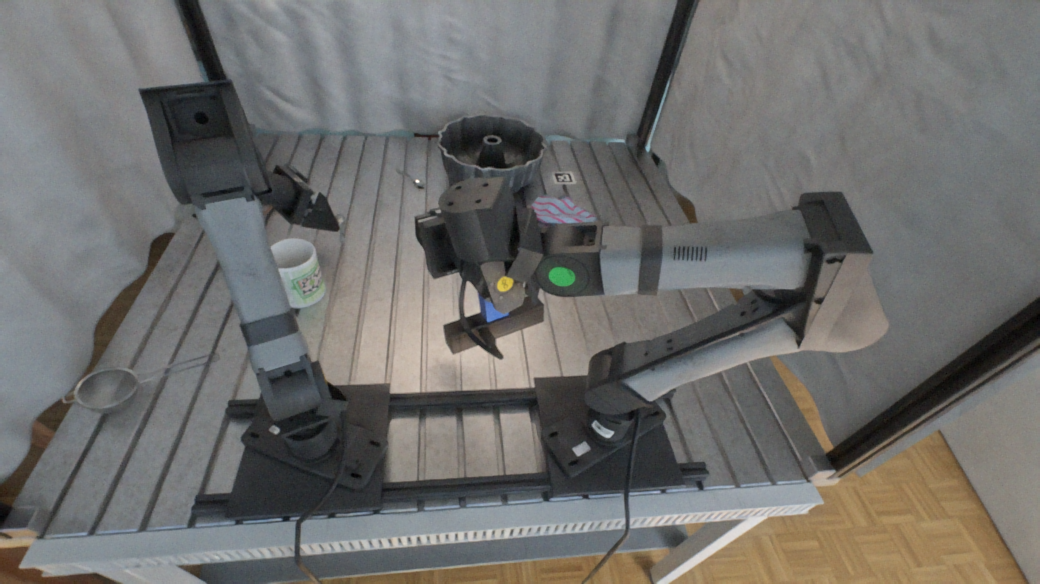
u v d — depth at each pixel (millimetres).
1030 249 476
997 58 496
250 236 501
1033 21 465
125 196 841
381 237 976
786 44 805
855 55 676
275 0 1028
